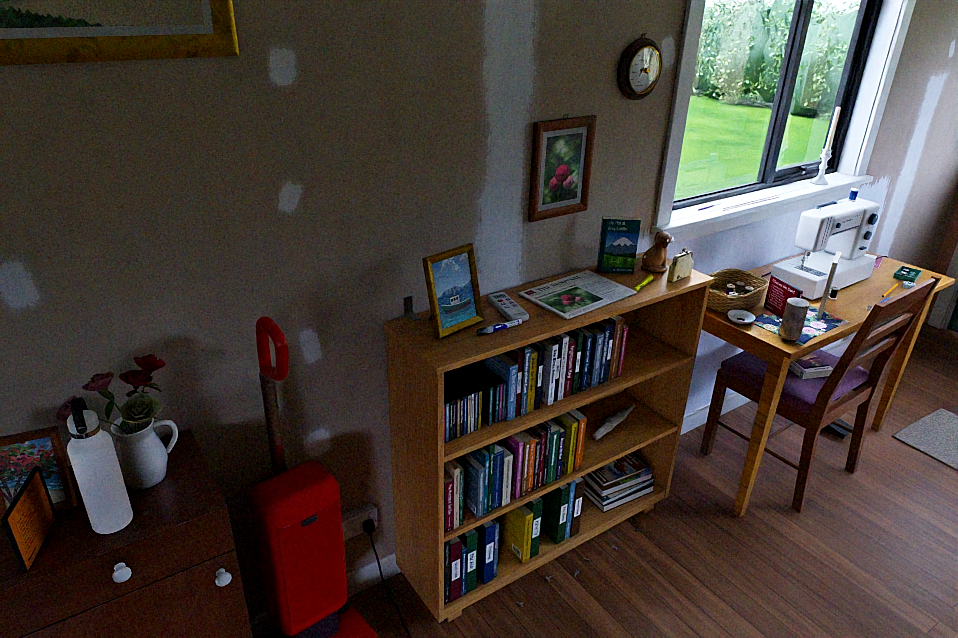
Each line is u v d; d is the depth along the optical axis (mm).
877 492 2621
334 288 1671
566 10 1735
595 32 1816
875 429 2978
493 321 1798
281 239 1541
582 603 2128
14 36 1123
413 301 1827
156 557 1311
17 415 1369
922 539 2404
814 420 2360
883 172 3052
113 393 1462
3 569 1203
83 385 1333
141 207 1346
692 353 2208
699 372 2830
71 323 1358
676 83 2057
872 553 2340
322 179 1540
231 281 1513
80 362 1398
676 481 2654
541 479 2033
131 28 1211
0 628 1188
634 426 2334
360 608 2094
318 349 1715
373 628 2032
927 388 3304
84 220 1298
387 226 1687
